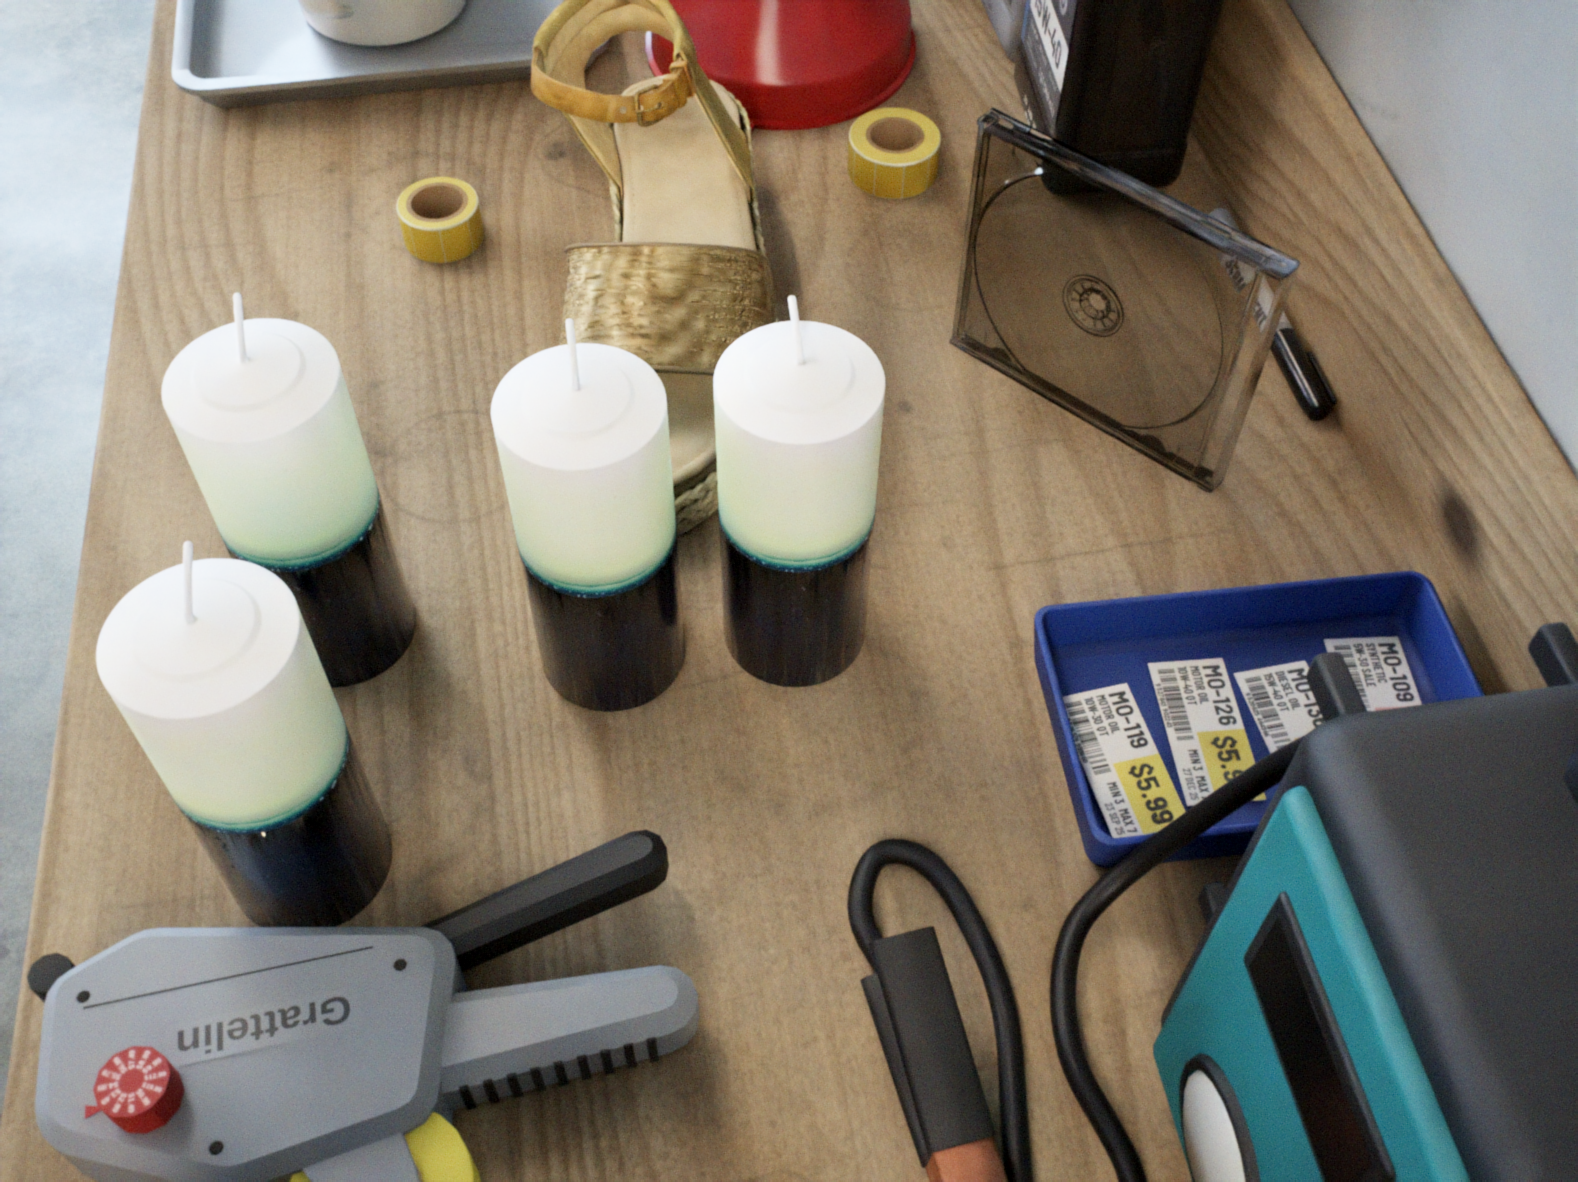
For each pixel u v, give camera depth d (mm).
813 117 833
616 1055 510
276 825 496
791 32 810
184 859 573
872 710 615
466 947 526
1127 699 614
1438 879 354
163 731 449
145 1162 474
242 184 801
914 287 761
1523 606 582
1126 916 564
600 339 646
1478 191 603
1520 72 568
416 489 680
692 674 624
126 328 737
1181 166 798
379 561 585
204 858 573
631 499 520
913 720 613
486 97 847
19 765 1582
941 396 718
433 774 596
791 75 815
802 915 563
